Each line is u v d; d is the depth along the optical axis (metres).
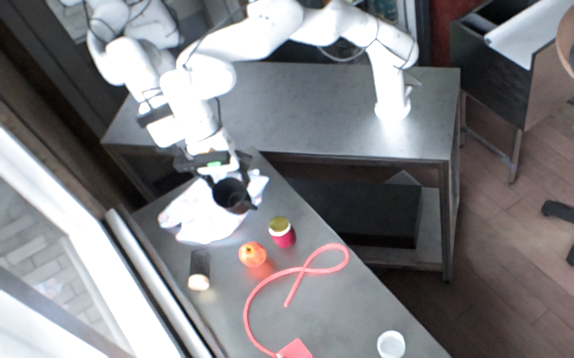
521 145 2.848
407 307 2.349
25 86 1.850
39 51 2.071
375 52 1.462
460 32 2.211
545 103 2.258
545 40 2.120
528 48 2.098
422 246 2.340
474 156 2.820
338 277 1.397
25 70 2.081
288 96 1.884
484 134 2.905
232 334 1.321
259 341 1.307
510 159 2.531
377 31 1.417
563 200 2.633
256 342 1.298
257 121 1.821
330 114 1.823
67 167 1.386
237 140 1.775
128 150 1.822
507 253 2.479
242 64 1.994
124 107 1.892
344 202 2.367
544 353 2.203
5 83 1.441
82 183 1.442
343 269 1.409
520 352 2.210
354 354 1.277
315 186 2.426
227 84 1.131
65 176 1.283
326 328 1.318
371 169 2.804
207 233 1.467
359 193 2.391
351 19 1.382
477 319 2.301
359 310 1.341
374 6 2.505
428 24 2.431
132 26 1.581
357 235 2.285
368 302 1.352
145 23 1.578
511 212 2.607
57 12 3.756
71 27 3.647
